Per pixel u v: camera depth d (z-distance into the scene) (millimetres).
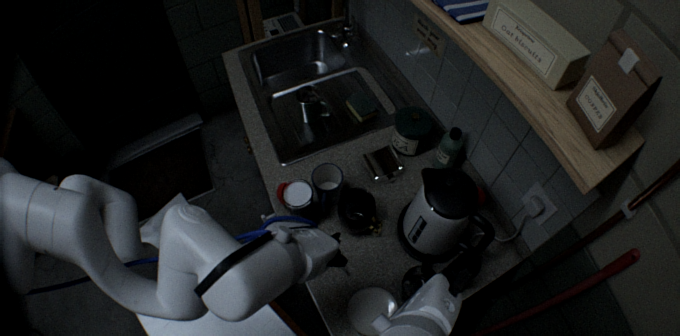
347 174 957
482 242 718
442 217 681
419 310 348
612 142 394
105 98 1608
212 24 1632
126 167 1911
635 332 526
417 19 894
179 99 1988
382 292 784
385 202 921
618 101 332
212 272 303
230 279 303
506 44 489
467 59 781
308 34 1275
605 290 603
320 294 784
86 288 1464
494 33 500
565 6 471
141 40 1509
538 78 458
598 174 377
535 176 715
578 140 403
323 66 1389
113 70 1525
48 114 1309
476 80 784
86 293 1448
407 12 926
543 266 769
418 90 1062
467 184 705
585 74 378
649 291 478
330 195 846
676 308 411
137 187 1845
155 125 2048
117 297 289
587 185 369
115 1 1205
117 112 1762
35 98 1169
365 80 1150
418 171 977
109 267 300
